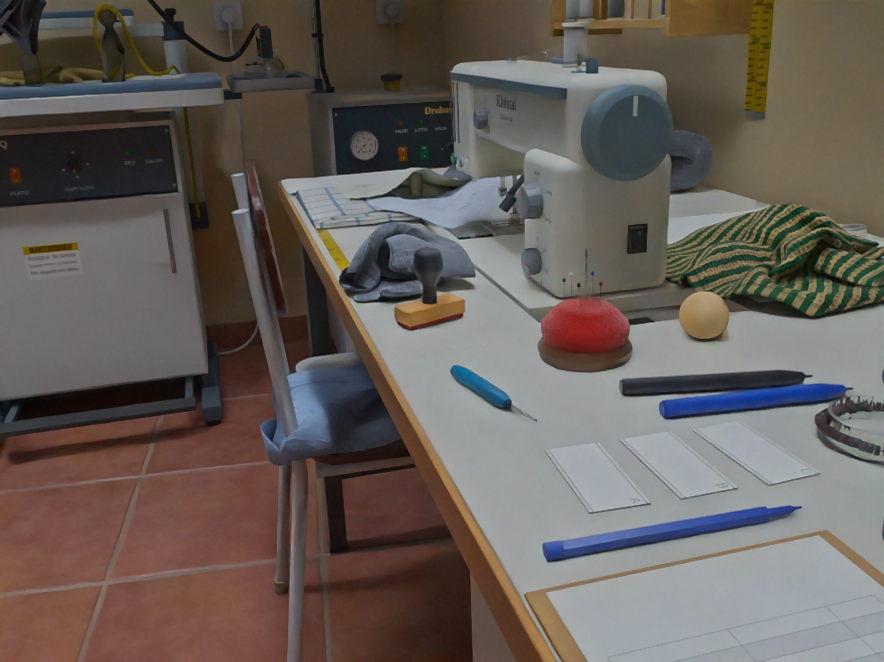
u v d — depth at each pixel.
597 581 0.403
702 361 0.661
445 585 1.614
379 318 0.787
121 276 2.233
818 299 0.742
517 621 0.389
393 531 1.793
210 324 2.821
